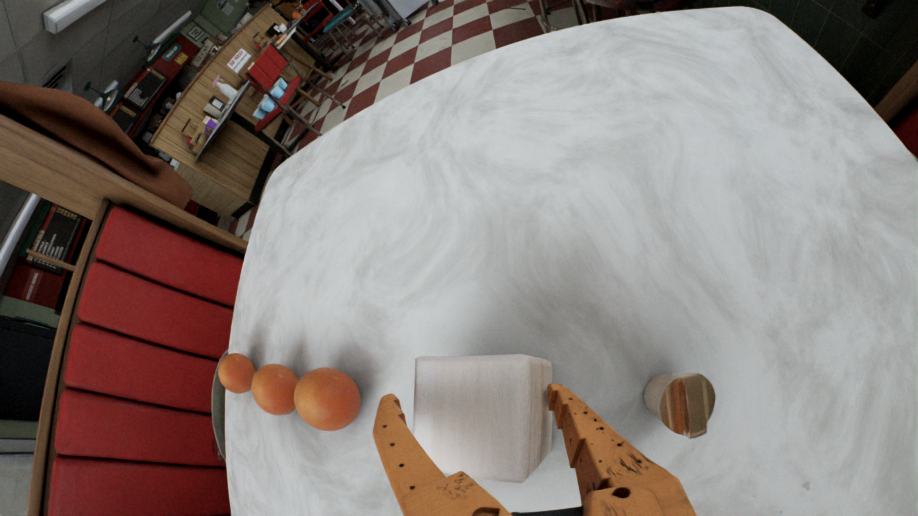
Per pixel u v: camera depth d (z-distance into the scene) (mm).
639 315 133
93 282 325
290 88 1670
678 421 69
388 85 1901
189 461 422
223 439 441
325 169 319
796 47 104
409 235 219
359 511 161
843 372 62
